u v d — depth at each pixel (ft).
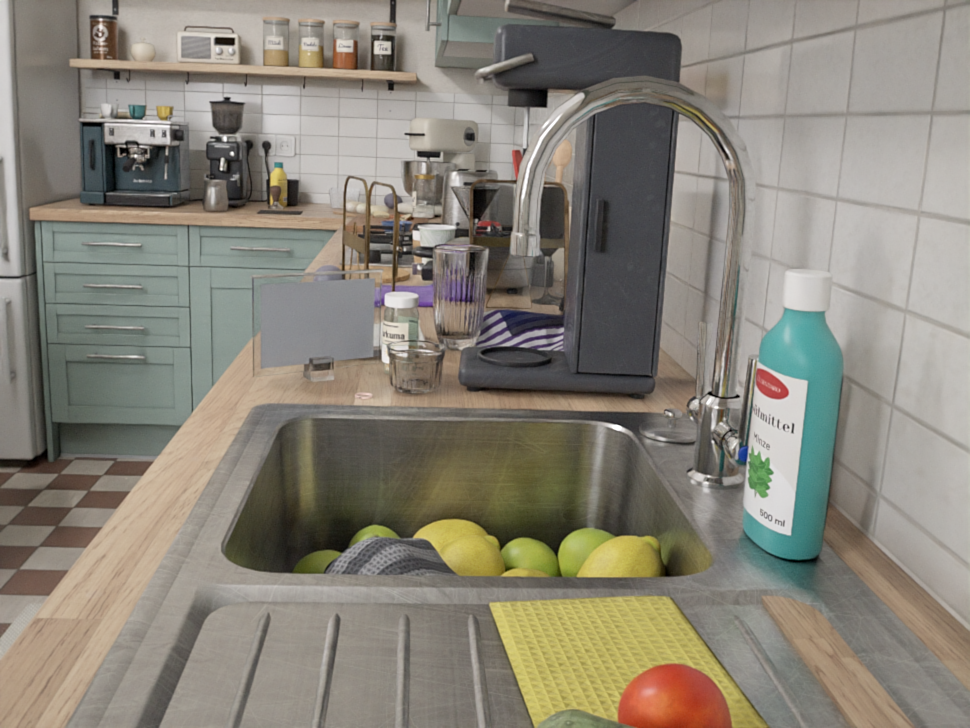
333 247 8.193
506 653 1.958
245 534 2.624
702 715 1.483
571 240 4.046
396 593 2.162
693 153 4.359
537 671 1.870
